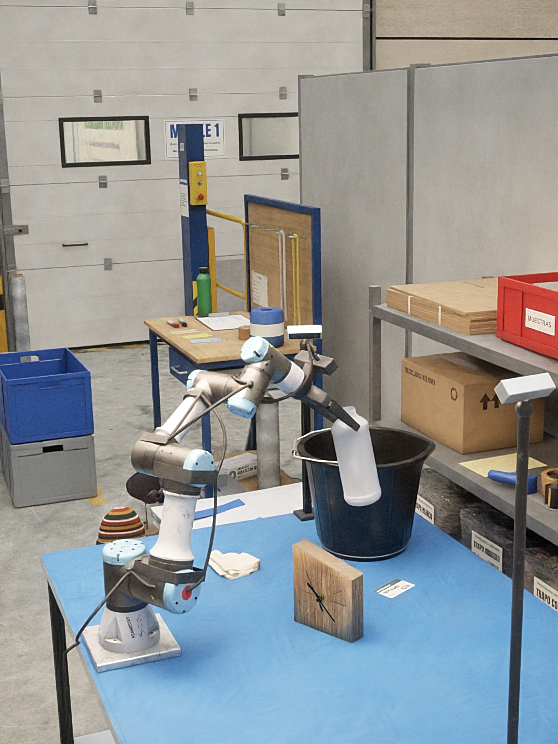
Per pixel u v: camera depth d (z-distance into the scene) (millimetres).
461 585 2478
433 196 3882
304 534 2795
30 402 5043
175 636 2266
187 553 2097
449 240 3807
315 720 1944
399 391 4314
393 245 4227
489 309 2900
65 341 8473
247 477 4890
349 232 4609
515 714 1715
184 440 6141
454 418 3104
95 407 6868
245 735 1902
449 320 2967
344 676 2092
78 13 7964
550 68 3142
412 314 3171
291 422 6449
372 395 3414
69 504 5173
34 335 8374
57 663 2742
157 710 1987
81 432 5164
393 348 4324
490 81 3450
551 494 2648
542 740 1868
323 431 2780
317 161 4857
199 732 1914
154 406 5051
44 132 8065
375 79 4221
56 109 8059
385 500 2555
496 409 3094
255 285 5014
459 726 1915
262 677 2095
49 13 7891
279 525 2859
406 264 4148
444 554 2652
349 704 1994
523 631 2256
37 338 8388
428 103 3845
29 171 8088
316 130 4830
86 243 8316
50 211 8209
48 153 8109
